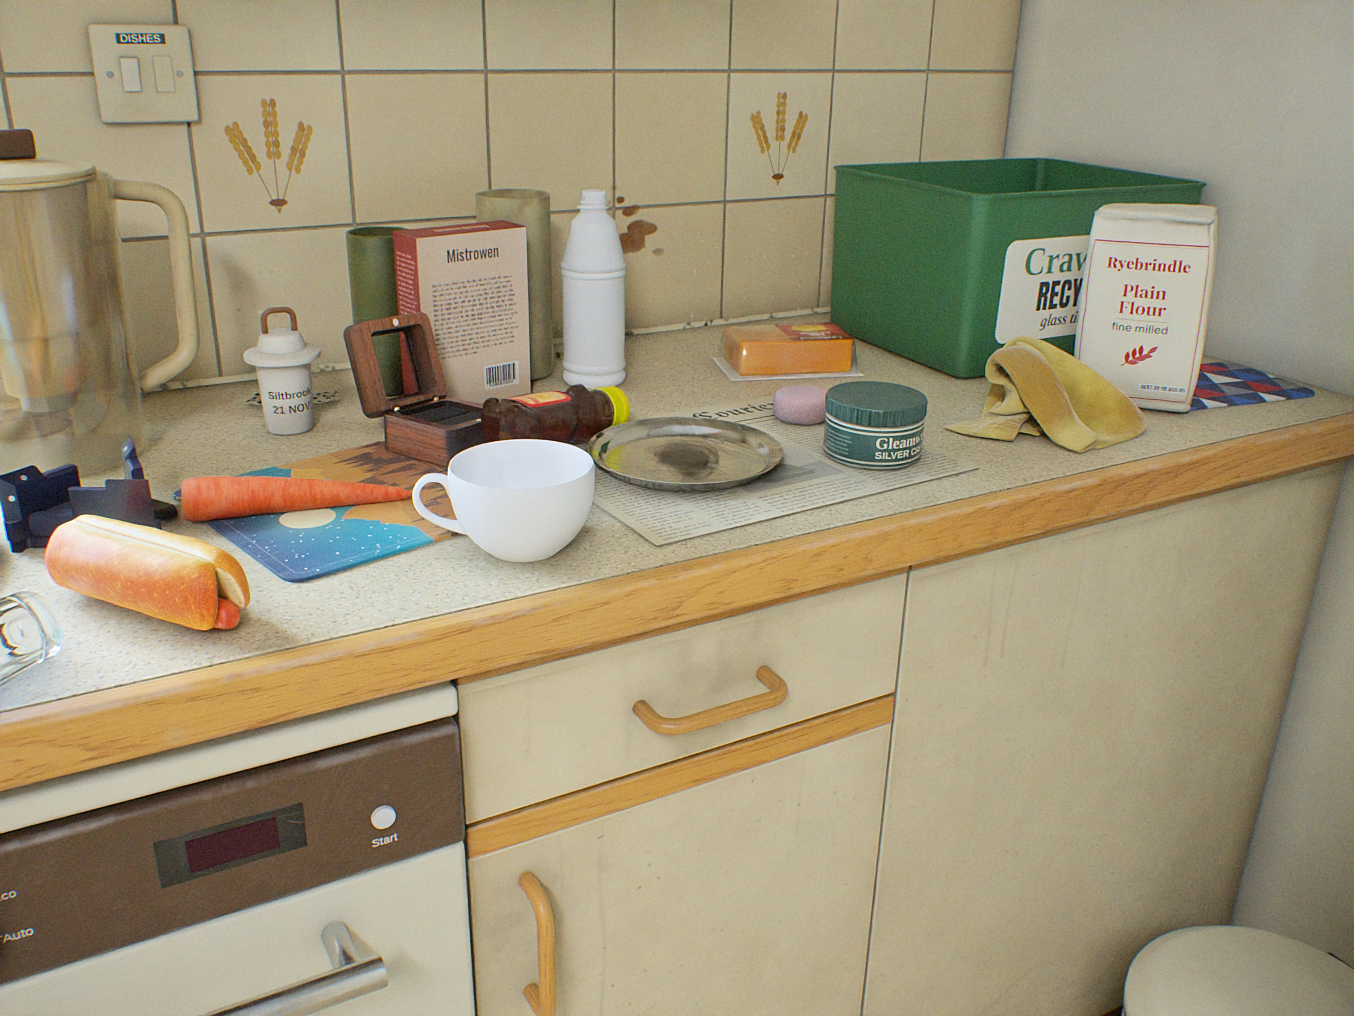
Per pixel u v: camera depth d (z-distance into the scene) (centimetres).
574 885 92.6
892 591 99.0
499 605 77.0
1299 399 124.5
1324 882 138.9
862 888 110.8
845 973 114.1
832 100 146.9
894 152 154.2
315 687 71.0
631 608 80.8
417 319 105.9
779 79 142.1
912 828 111.5
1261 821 145.3
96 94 107.6
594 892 93.9
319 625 74.1
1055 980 134.5
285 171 118.0
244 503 87.2
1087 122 150.5
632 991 100.0
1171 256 112.8
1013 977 129.7
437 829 81.2
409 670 73.8
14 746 63.3
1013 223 123.2
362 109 119.6
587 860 92.3
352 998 75.6
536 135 129.6
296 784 74.6
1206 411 119.8
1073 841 126.3
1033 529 99.0
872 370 131.4
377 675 72.8
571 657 84.9
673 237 142.3
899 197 131.6
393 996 84.8
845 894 109.9
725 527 89.2
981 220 121.4
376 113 120.4
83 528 74.5
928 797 111.1
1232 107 132.5
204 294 118.1
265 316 104.3
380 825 78.3
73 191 90.8
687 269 144.8
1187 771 133.1
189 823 71.8
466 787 84.2
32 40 103.7
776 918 106.1
